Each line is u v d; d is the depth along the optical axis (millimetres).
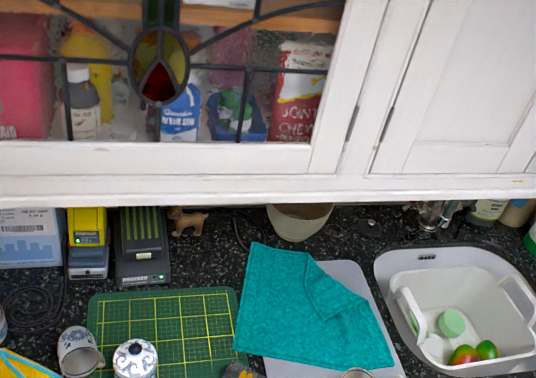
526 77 821
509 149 907
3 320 914
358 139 823
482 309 1379
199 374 962
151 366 852
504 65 796
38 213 992
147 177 787
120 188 791
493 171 937
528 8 738
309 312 1104
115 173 771
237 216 1294
